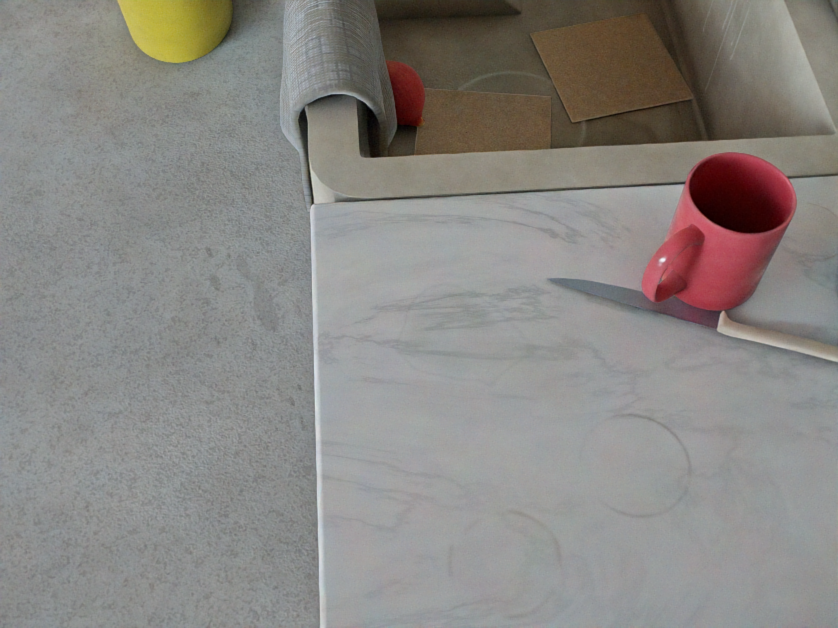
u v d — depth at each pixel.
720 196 0.792
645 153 0.879
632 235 0.831
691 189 0.770
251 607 1.519
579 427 0.736
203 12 2.055
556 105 1.258
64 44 2.163
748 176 0.766
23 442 1.660
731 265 0.738
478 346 0.772
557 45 1.312
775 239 0.723
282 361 1.749
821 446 0.730
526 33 1.327
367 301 0.792
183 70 2.126
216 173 1.975
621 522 0.697
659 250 0.728
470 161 0.872
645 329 0.782
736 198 0.789
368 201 0.847
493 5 1.330
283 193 1.950
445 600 0.666
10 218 1.909
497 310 0.789
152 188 1.953
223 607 1.518
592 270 0.811
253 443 1.664
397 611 0.662
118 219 1.911
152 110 2.063
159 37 2.069
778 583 0.675
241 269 1.853
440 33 1.325
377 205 0.844
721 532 0.694
